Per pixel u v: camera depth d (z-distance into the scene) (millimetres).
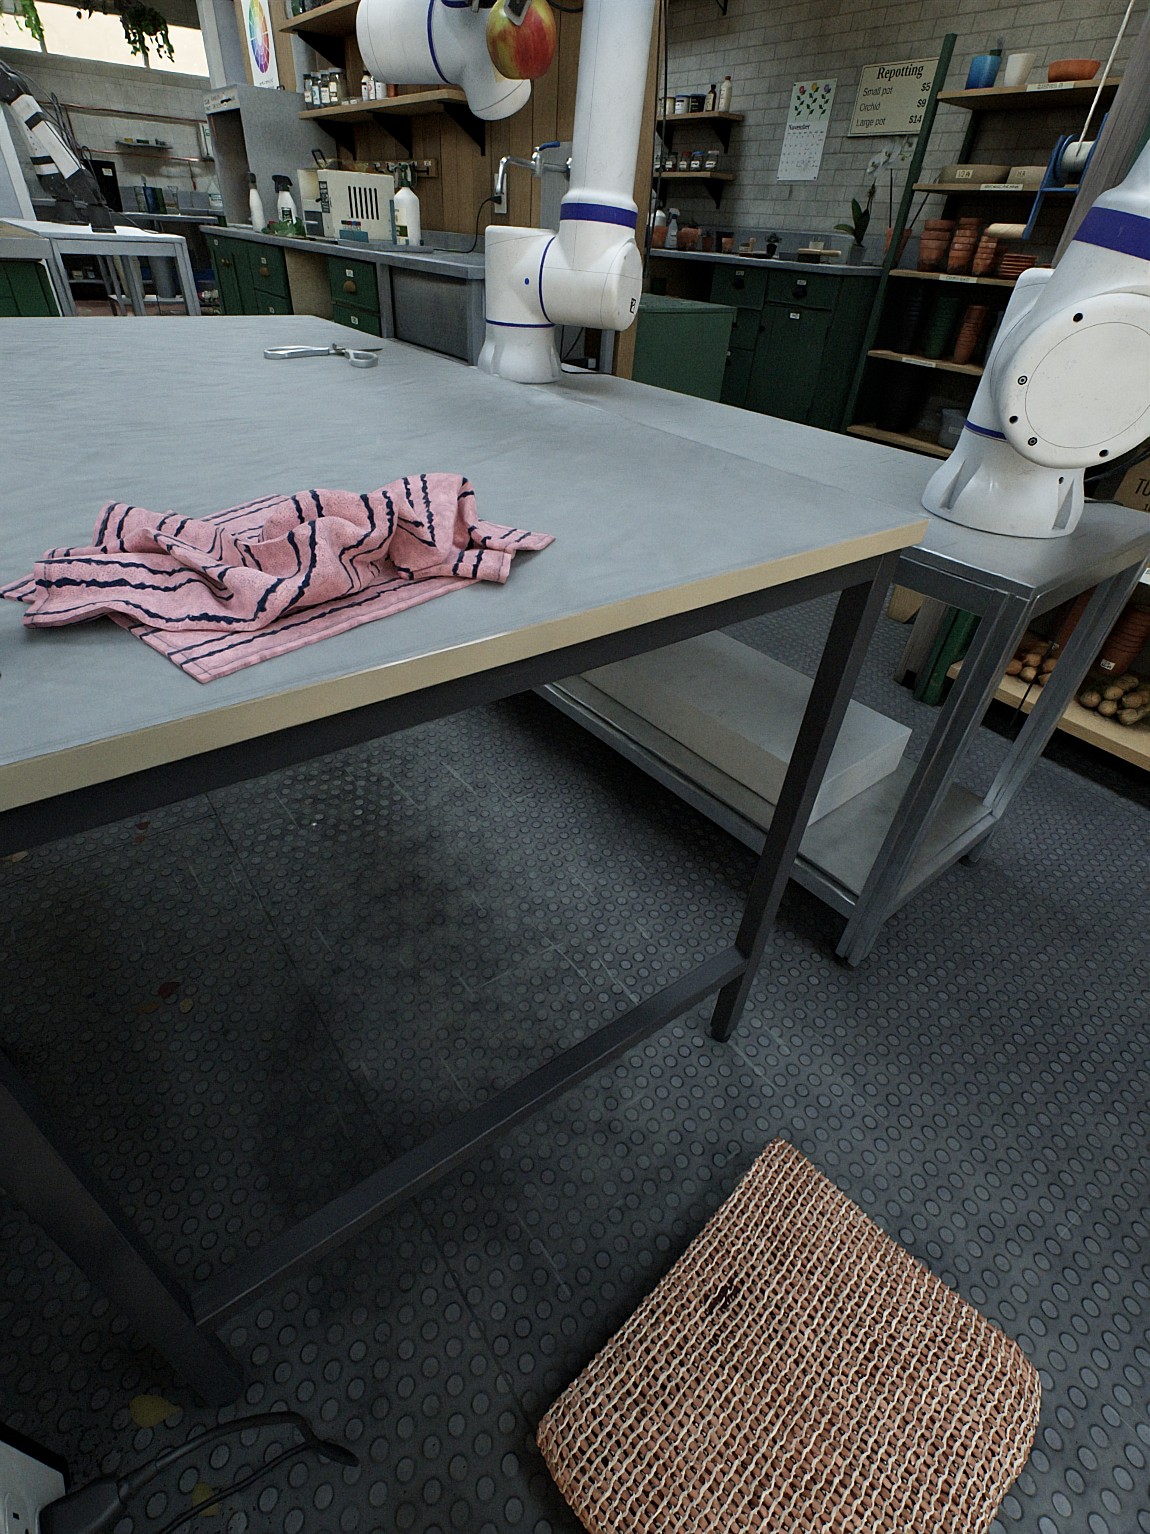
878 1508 658
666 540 549
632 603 463
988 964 1263
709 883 1383
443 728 1752
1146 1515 718
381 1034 1091
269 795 1517
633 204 1435
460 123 2737
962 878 1433
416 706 415
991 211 3776
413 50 1049
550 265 1488
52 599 388
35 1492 385
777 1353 748
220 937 1218
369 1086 1025
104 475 600
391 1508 693
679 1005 913
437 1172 749
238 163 3961
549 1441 693
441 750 1679
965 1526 656
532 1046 1089
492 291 1567
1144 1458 752
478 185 2925
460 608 434
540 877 1371
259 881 1324
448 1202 910
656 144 5269
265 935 1227
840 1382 732
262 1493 696
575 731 1773
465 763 1644
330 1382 765
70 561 391
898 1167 976
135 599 383
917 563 899
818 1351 749
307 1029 1091
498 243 1505
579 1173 947
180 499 562
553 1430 697
